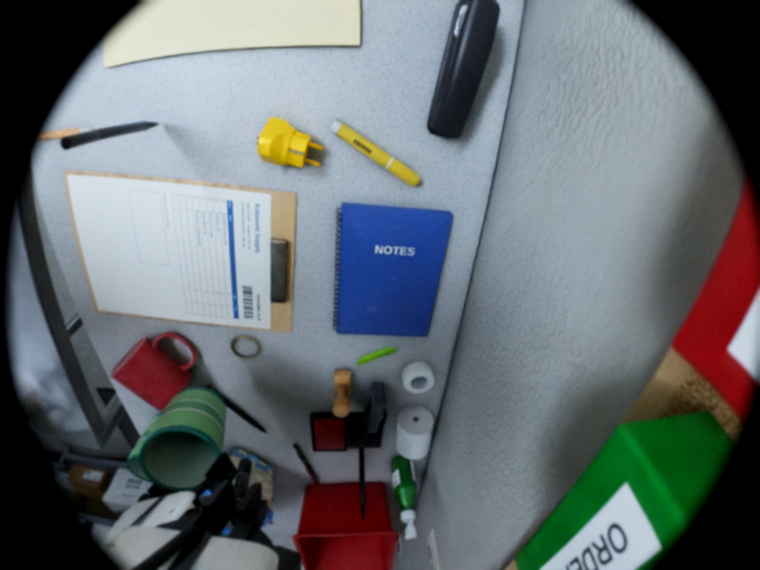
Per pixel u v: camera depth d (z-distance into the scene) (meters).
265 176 0.407
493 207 0.441
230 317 0.507
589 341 0.252
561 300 0.291
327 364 0.577
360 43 0.340
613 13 0.203
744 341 0.078
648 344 0.195
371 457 0.734
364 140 0.382
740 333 0.080
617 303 0.224
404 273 0.481
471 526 0.477
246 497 0.225
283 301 0.487
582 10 0.239
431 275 0.486
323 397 0.620
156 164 0.386
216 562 0.151
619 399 0.217
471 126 0.395
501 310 0.412
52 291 0.594
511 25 0.338
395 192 0.431
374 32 0.335
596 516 0.134
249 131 0.378
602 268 0.239
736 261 0.082
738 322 0.081
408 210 0.432
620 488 0.123
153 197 0.403
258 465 0.677
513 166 0.383
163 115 0.358
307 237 0.453
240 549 0.166
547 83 0.305
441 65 0.352
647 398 0.178
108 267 0.446
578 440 0.257
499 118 0.391
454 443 0.581
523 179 0.360
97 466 2.017
